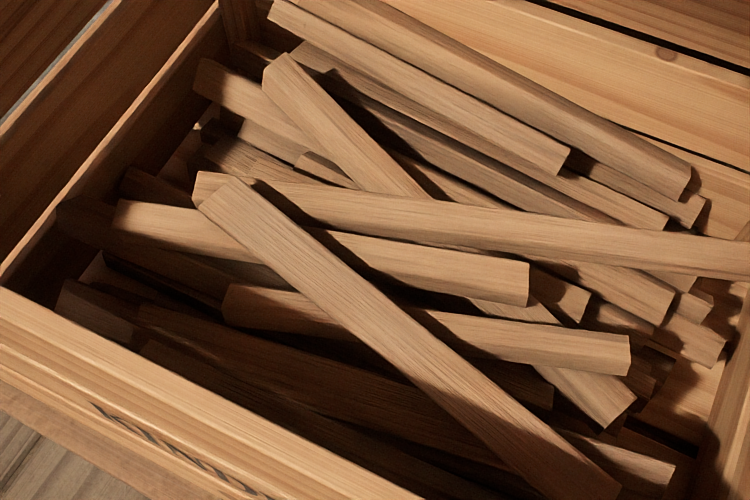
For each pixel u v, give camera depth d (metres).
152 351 0.421
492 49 0.506
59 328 0.290
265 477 0.313
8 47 0.402
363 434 0.436
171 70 0.553
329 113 0.492
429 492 0.396
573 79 0.494
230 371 0.428
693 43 0.431
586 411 0.411
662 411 0.505
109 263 0.495
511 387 0.411
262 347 0.428
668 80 0.460
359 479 0.263
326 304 0.403
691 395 0.510
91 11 0.448
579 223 0.432
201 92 0.535
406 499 0.259
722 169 0.508
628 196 0.521
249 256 0.447
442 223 0.436
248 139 0.547
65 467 0.634
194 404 0.276
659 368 0.482
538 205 0.499
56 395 0.440
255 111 0.525
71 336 0.288
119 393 0.311
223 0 0.561
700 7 0.411
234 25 0.580
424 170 0.496
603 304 0.473
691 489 0.463
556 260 0.475
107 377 0.292
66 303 0.481
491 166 0.509
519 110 0.502
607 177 0.522
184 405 0.276
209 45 0.581
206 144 0.567
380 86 0.556
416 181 0.497
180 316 0.444
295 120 0.507
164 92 0.551
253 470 0.313
